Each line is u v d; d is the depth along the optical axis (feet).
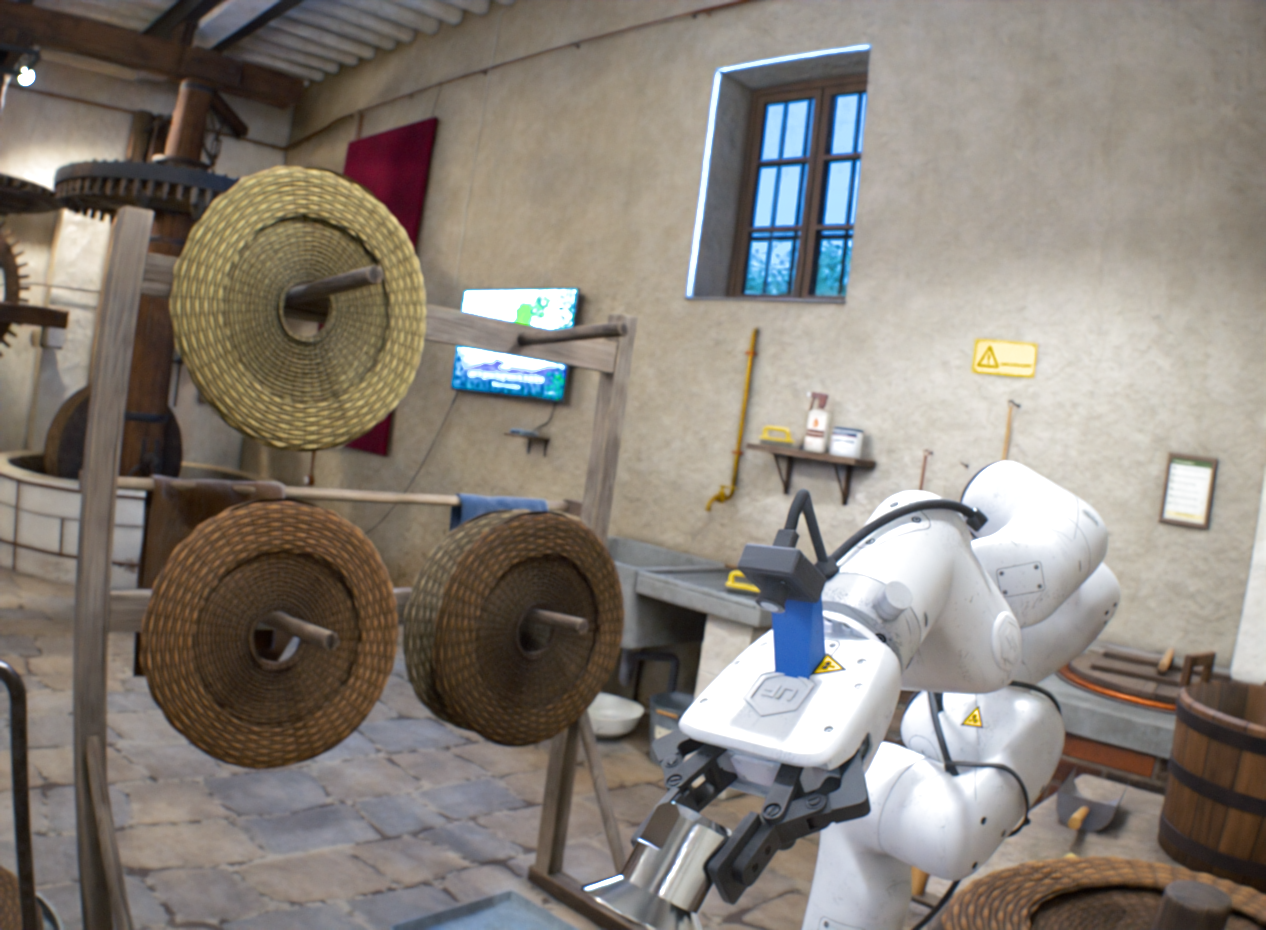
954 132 11.746
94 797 5.293
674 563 14.618
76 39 17.114
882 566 1.879
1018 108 11.085
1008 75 11.178
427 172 20.387
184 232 19.864
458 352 18.761
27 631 13.247
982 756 2.588
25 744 3.927
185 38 18.956
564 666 7.467
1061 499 2.661
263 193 5.566
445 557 7.002
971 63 11.560
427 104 20.899
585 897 8.195
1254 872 3.787
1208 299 9.359
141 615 5.649
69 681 11.578
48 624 13.860
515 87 18.550
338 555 6.186
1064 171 10.646
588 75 16.978
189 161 19.393
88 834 5.443
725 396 14.293
